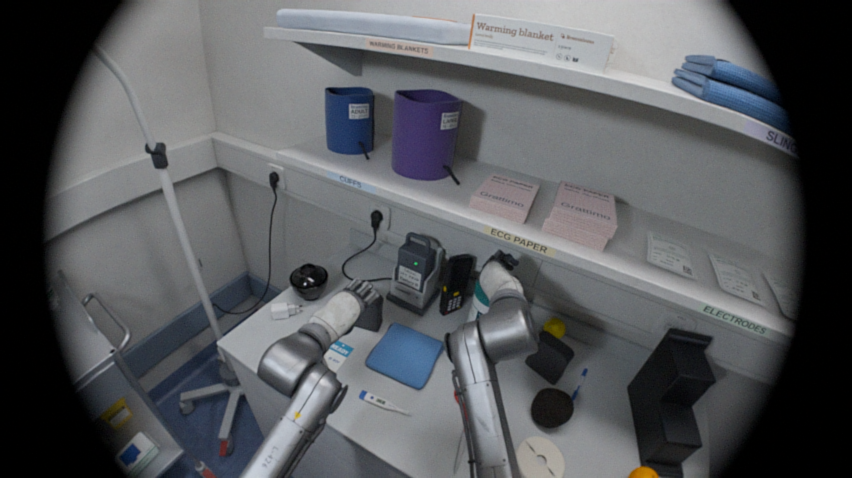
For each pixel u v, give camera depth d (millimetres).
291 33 607
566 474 635
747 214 621
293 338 544
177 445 1076
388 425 696
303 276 920
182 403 1407
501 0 673
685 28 541
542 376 832
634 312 783
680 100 381
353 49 845
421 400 753
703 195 653
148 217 1207
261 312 914
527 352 476
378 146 878
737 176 604
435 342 879
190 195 1345
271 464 424
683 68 532
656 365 711
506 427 464
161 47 1032
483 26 464
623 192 734
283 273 1601
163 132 1155
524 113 762
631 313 788
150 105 1076
